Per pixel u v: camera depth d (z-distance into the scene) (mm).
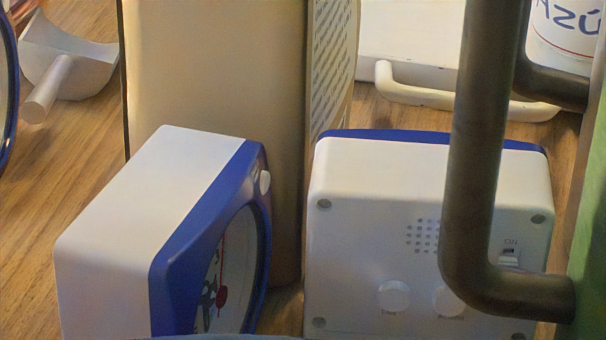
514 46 300
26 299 455
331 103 462
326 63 442
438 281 395
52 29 620
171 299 347
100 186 522
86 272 352
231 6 397
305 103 424
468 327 405
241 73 410
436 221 382
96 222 361
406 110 586
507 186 384
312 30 409
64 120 569
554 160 551
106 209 367
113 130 562
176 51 412
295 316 451
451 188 325
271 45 401
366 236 387
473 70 302
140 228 358
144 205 369
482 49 298
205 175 383
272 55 403
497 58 299
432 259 390
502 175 389
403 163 393
